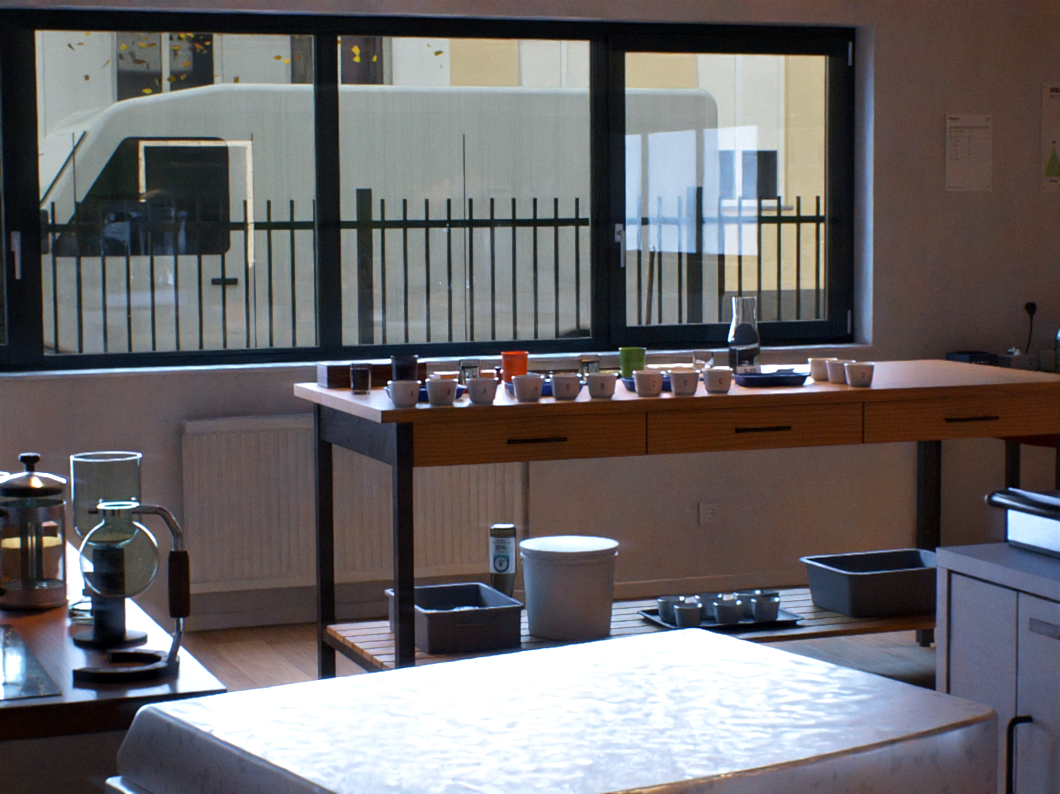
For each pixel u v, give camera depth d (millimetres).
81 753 2616
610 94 8184
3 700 2618
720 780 1978
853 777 2069
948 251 8601
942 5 8504
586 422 5934
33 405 7407
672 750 2069
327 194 7853
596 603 6257
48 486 3197
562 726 2167
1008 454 8064
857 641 7390
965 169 8590
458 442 5810
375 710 2241
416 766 2018
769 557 8432
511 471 7929
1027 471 8809
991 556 3606
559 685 2350
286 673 6962
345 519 7720
